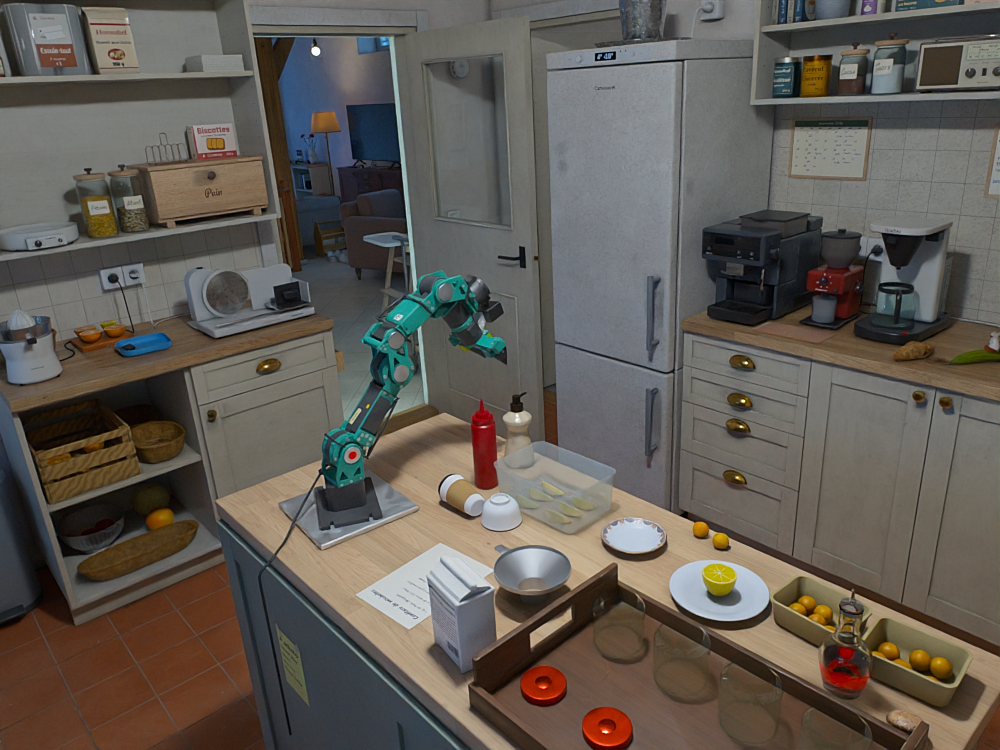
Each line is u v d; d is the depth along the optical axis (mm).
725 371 2715
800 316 2733
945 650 1100
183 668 2486
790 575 1338
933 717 1030
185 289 3217
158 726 2258
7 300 2794
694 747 995
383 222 7172
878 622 1146
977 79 2251
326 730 1536
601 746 992
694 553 1416
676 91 2486
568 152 2894
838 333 2533
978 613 2275
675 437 2974
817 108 2801
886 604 2566
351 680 1345
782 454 2640
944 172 2544
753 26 2900
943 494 2248
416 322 1583
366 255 7420
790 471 2625
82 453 2900
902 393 2258
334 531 1531
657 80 2512
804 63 2595
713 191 2758
